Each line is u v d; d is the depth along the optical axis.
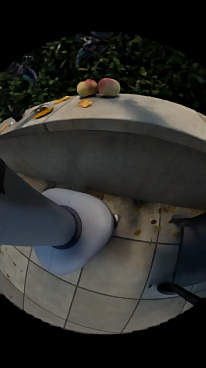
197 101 0.349
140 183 0.495
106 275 0.462
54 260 0.311
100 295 0.389
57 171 0.621
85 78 0.418
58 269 0.293
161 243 0.522
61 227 0.255
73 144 0.373
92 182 0.627
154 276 0.419
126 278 0.440
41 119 0.277
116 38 0.167
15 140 0.415
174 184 0.418
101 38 0.080
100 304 0.349
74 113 0.251
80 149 0.391
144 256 0.498
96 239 0.349
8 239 0.103
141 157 0.345
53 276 0.456
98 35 0.068
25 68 0.130
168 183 0.427
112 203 0.684
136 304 0.326
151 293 0.356
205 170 0.276
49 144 0.401
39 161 0.564
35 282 0.413
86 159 0.440
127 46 0.201
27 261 0.497
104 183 0.597
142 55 0.246
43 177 0.800
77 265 0.304
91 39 0.085
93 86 0.280
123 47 0.231
